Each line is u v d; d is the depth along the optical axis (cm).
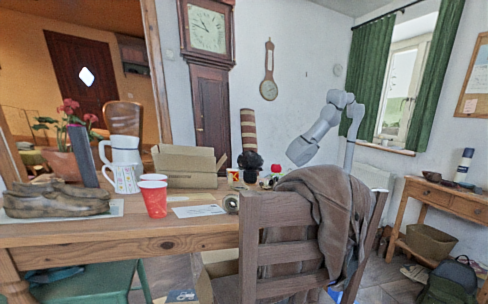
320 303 100.6
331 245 58.2
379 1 244.5
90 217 77.6
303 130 318.8
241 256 58.2
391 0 239.7
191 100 248.5
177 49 233.2
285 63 277.9
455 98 199.3
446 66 198.5
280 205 55.5
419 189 196.3
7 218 69.6
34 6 402.4
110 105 313.6
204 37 221.9
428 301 164.9
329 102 102.6
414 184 200.0
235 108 274.6
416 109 221.7
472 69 184.7
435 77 202.0
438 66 198.9
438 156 217.7
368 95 276.6
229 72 258.4
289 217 57.8
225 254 161.3
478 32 179.7
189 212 91.4
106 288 93.6
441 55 195.9
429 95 209.1
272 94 282.8
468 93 189.0
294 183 57.0
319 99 311.4
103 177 117.9
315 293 79.6
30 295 75.7
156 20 217.6
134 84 548.8
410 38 266.7
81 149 89.7
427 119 214.1
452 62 198.3
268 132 300.7
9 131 215.5
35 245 65.8
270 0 248.6
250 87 272.5
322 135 105.7
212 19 219.2
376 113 269.4
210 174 119.4
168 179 113.7
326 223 55.4
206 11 215.3
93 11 388.2
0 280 68.8
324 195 53.9
